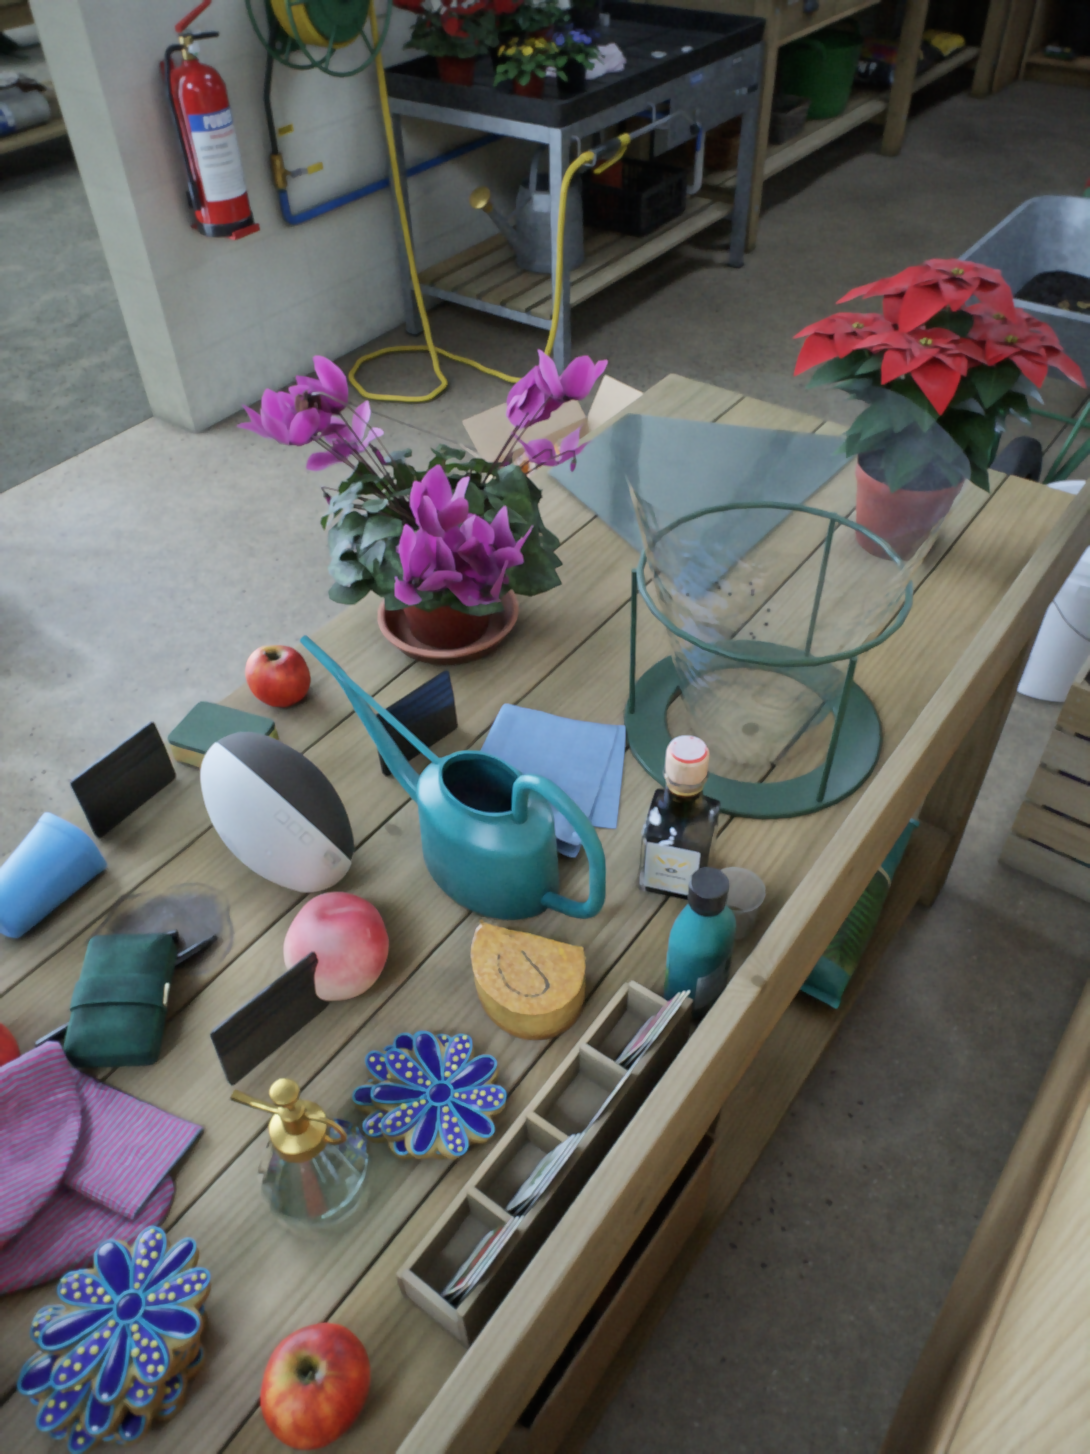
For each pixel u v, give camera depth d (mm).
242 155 2994
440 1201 791
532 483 1213
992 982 1826
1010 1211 1125
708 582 1323
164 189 2847
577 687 1191
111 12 2557
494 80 3265
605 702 1173
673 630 956
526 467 2806
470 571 1030
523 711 1149
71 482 3065
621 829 1043
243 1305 744
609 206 3731
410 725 1089
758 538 1388
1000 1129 1643
